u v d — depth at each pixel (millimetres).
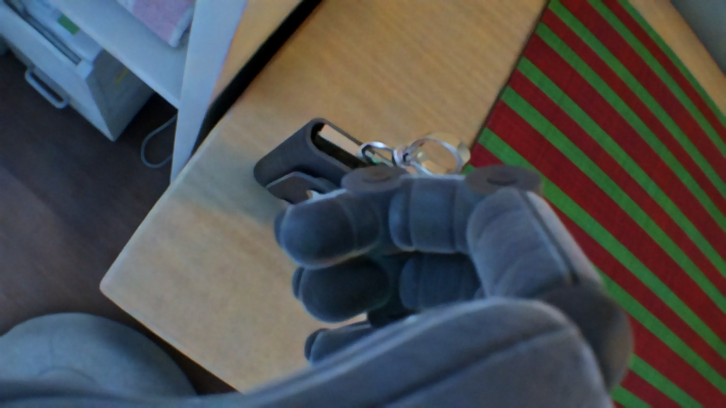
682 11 441
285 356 299
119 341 963
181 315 281
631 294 386
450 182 117
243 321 292
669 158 412
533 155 361
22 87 1045
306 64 315
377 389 55
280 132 307
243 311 293
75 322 953
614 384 70
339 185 216
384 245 123
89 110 910
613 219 383
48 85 1068
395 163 192
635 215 392
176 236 284
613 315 71
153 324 276
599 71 390
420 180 119
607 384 69
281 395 56
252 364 292
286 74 310
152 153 1144
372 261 131
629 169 393
